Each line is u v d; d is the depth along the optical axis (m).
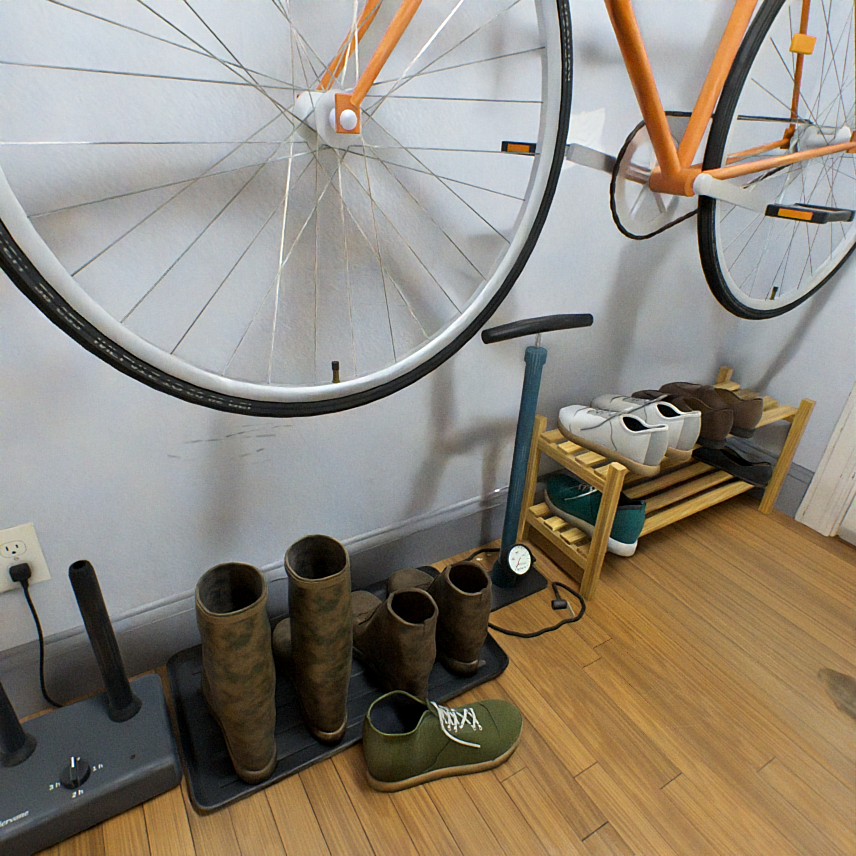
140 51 0.715
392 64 0.876
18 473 0.855
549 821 0.911
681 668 1.181
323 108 0.563
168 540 1.032
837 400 1.509
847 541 1.559
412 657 0.973
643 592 1.369
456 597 1.029
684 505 1.501
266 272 0.914
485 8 0.911
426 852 0.864
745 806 0.945
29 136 0.696
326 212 0.922
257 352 0.965
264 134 0.827
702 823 0.919
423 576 1.274
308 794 0.929
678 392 1.499
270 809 0.907
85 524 0.941
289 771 0.933
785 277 1.554
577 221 1.201
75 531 0.938
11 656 0.967
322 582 0.797
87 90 0.706
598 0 1.006
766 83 1.312
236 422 1.001
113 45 0.700
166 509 1.004
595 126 1.118
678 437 1.251
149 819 0.886
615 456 1.245
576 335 1.351
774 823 0.924
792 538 1.579
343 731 0.997
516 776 0.971
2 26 0.644
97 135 0.730
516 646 1.210
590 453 1.285
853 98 1.342
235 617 0.738
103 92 0.714
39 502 0.889
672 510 1.478
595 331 1.379
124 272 0.812
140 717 0.945
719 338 1.671
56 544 0.931
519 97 1.009
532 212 0.777
